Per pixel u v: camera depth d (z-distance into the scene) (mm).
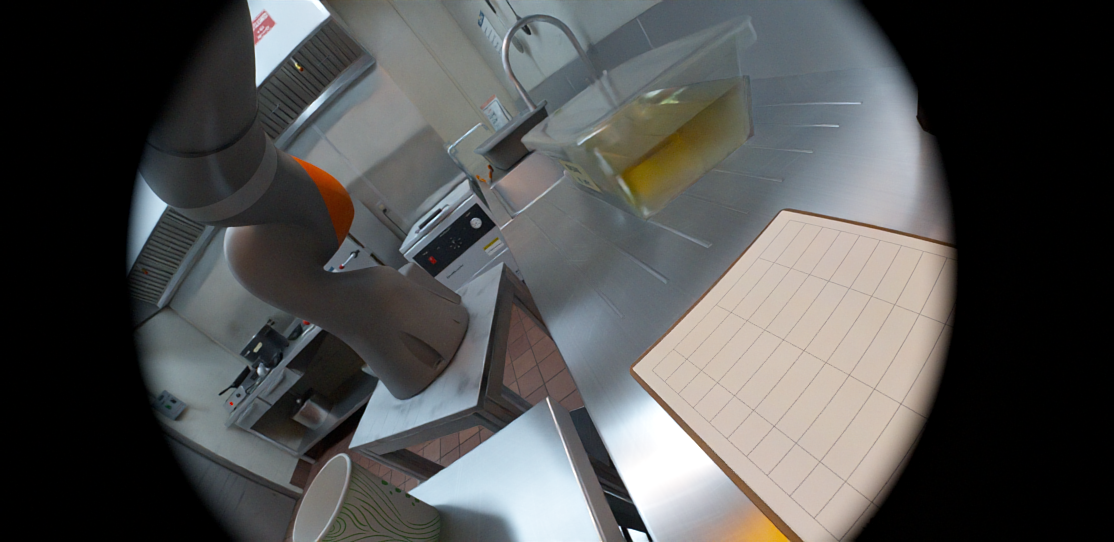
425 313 538
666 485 168
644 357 243
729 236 282
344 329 468
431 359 534
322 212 414
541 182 1326
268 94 1573
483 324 556
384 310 489
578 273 402
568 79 1193
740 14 426
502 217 826
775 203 272
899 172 196
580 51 888
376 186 2211
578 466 217
